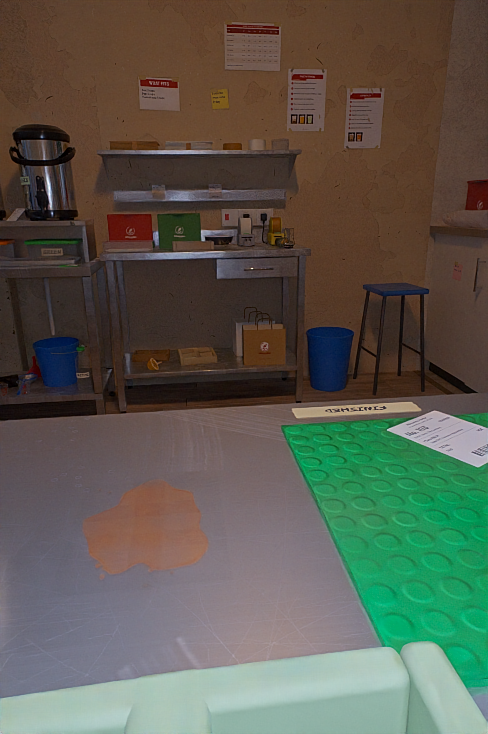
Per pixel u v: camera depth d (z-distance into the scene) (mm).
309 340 2985
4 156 2721
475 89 2896
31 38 2584
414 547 305
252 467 407
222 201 2912
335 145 2893
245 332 2731
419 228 3091
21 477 399
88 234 2560
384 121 2887
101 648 245
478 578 280
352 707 181
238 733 177
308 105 2814
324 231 3031
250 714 175
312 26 2707
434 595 268
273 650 242
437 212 3076
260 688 177
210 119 2779
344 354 2945
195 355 2856
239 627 255
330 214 3005
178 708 170
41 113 2683
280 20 2682
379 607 261
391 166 2965
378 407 522
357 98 2833
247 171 2879
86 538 324
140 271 2976
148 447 444
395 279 3168
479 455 411
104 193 2830
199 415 510
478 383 2698
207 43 2675
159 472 402
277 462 415
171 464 414
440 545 306
